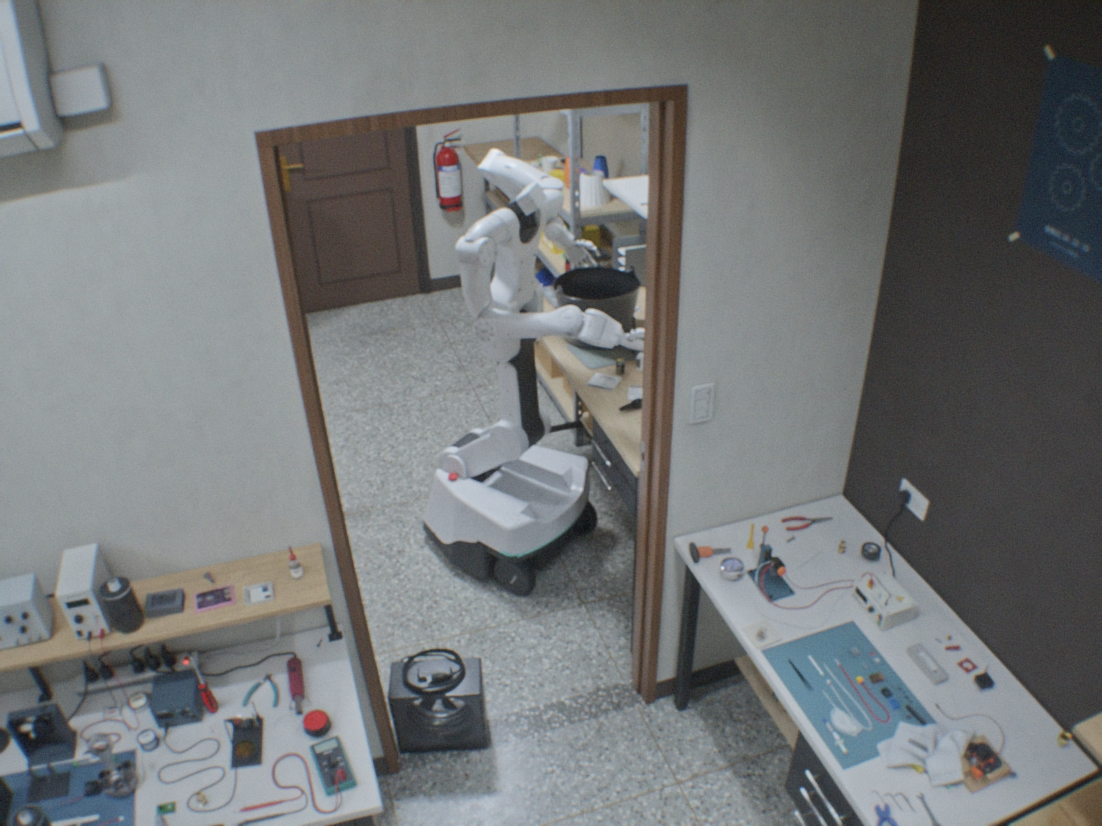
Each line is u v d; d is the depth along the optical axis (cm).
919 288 225.6
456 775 281.7
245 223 176.8
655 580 272.7
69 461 189.6
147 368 185.3
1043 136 173.2
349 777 194.0
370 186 548.7
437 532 366.9
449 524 356.7
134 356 182.9
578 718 301.3
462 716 290.7
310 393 201.4
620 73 186.4
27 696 213.9
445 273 597.7
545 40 177.4
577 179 367.2
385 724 267.7
